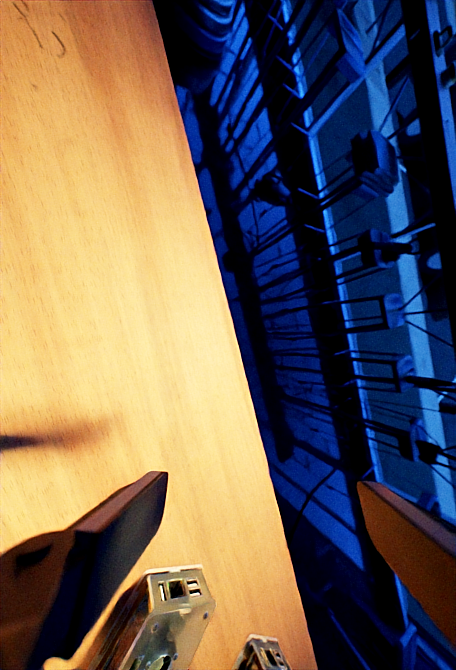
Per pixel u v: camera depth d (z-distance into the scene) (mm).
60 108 159
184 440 197
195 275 214
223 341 228
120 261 176
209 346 218
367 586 2278
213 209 1471
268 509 248
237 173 1616
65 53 164
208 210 1447
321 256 2019
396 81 1129
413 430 1335
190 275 211
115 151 179
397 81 1129
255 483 240
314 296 2075
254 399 1567
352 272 1312
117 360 170
